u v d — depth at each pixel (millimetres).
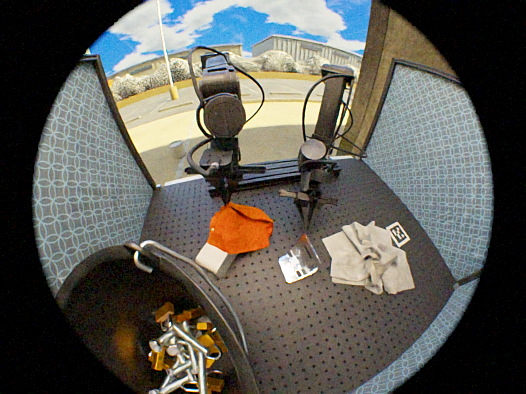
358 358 202
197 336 222
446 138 279
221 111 180
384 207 516
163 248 146
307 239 307
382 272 313
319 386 171
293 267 374
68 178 165
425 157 385
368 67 984
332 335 253
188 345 195
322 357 220
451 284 257
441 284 271
